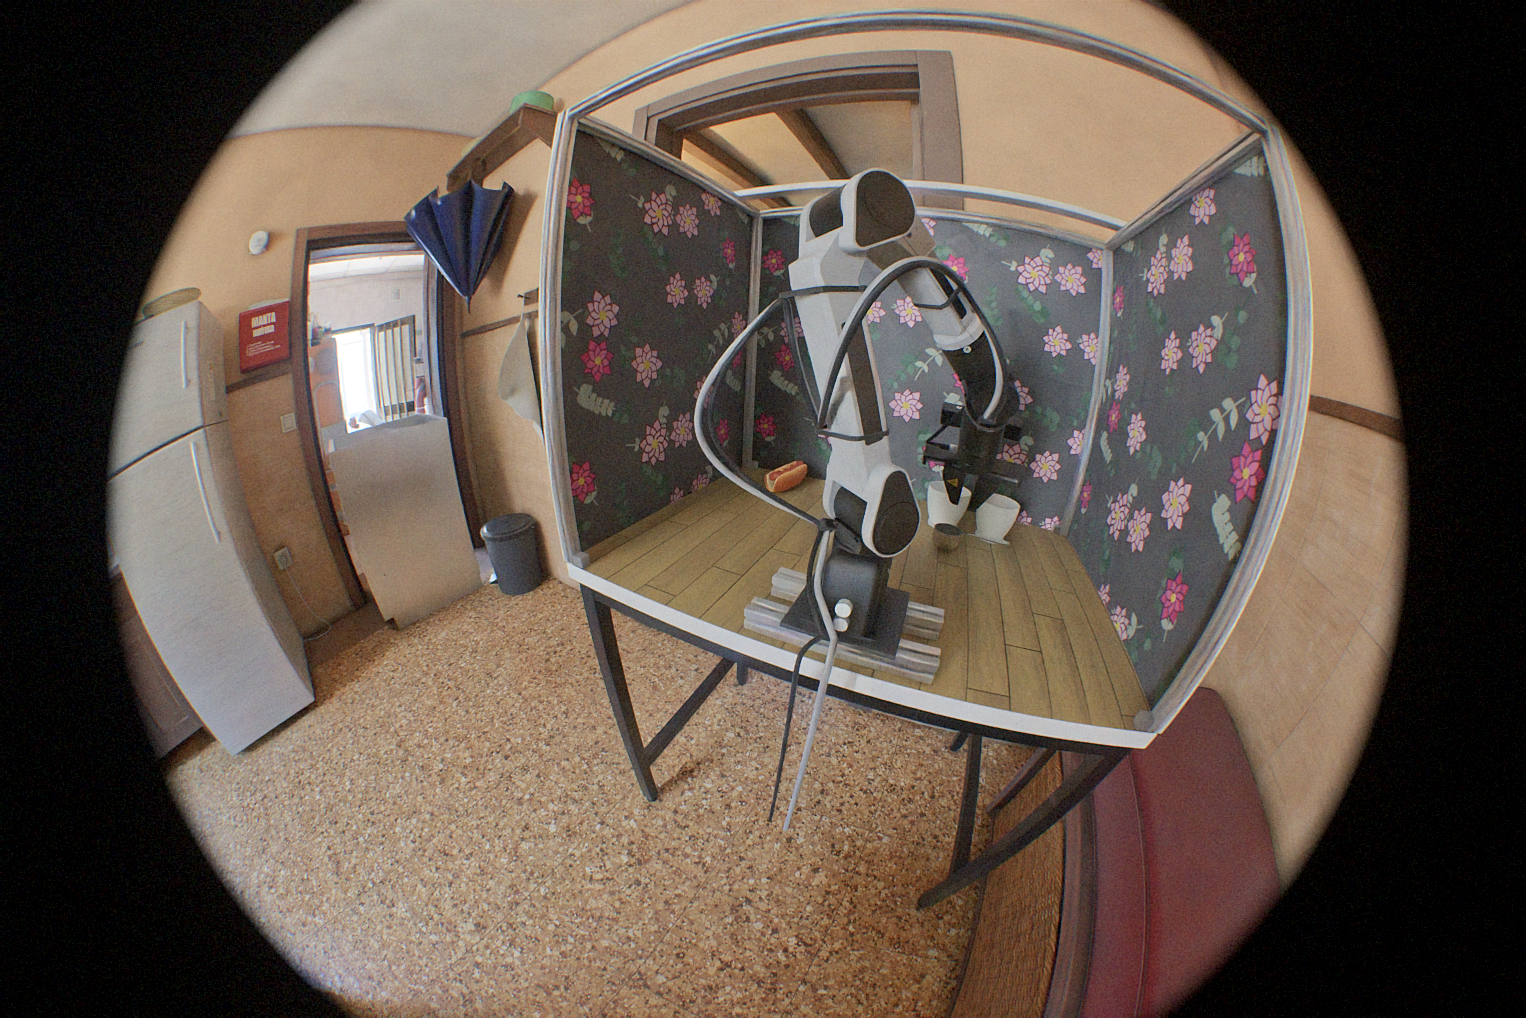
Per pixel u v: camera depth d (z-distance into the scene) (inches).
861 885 25.90
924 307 12.81
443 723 37.35
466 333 63.59
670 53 26.66
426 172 39.64
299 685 26.65
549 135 36.05
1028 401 27.41
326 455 68.15
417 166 37.00
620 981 15.01
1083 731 11.18
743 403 38.65
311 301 78.38
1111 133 13.38
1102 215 15.18
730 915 23.16
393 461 46.43
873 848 29.83
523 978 12.27
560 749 39.00
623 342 22.37
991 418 15.05
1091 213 15.60
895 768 39.46
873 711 48.35
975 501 21.08
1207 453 9.93
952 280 10.81
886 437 13.11
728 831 32.15
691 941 20.19
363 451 40.98
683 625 19.02
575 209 15.62
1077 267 20.97
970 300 11.60
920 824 31.85
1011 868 20.06
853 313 8.96
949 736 43.15
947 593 20.84
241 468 25.36
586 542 23.55
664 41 25.78
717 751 42.10
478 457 75.72
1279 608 10.71
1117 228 15.29
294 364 31.85
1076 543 25.95
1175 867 5.82
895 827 31.94
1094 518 23.17
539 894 21.45
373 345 117.11
